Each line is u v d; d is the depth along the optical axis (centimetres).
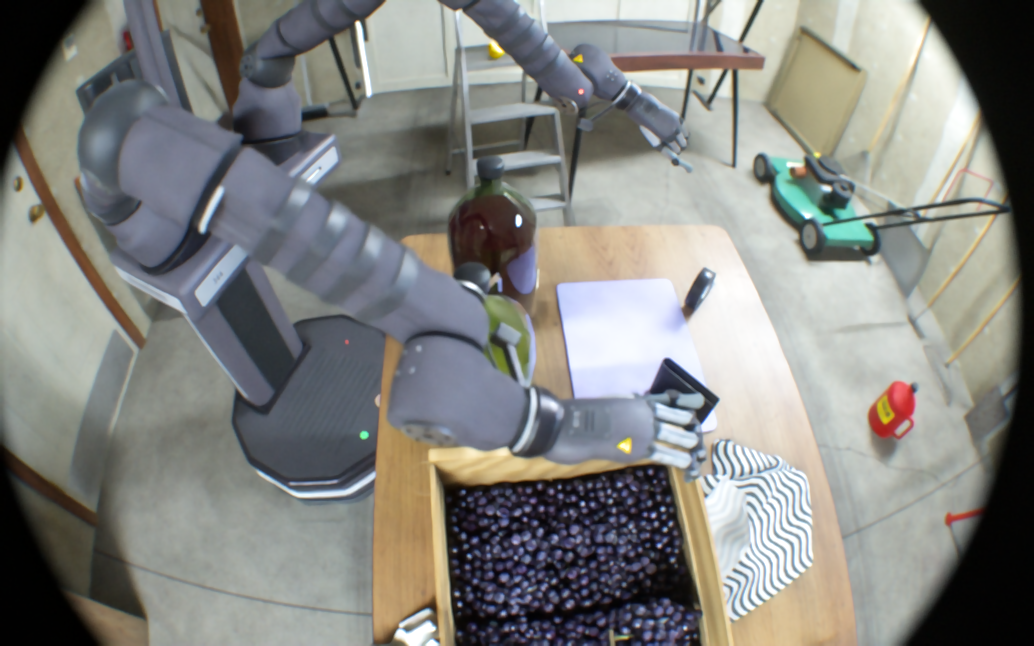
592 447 39.8
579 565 55.4
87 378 132.9
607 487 61.4
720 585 44.7
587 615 50.9
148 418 152.6
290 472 117.8
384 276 35.5
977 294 140.5
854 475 132.6
